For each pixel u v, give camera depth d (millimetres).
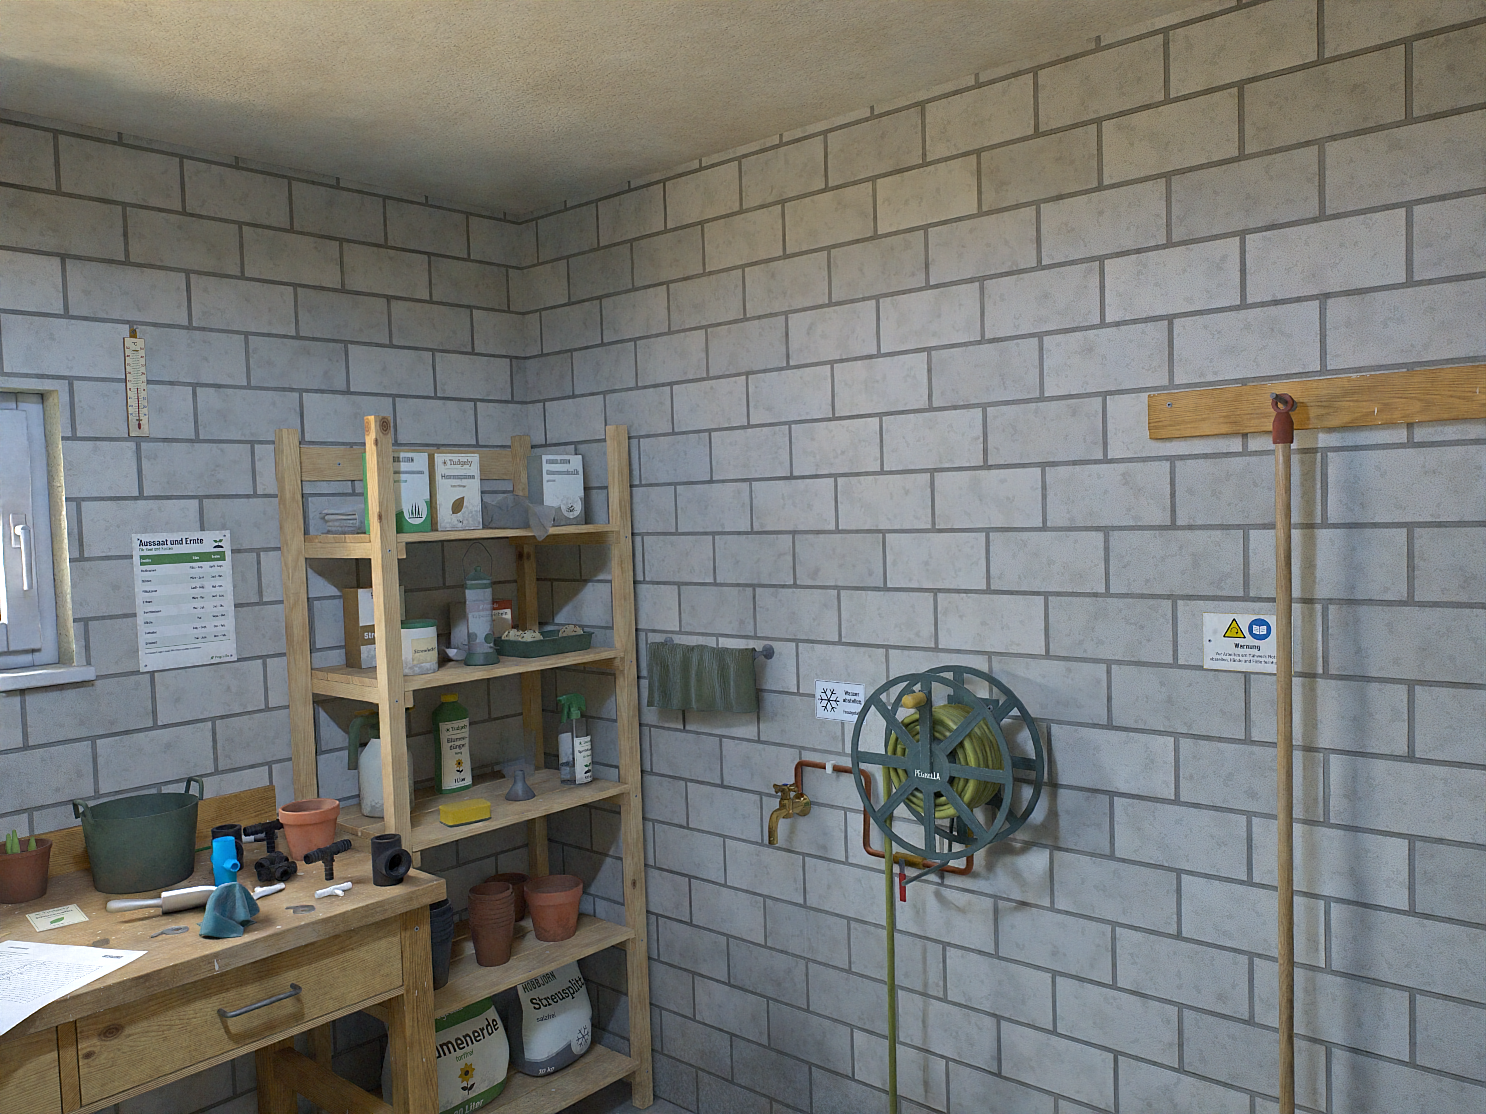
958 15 1991
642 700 3009
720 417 2768
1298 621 1932
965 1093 2424
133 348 2451
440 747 2911
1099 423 2141
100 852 2201
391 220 2923
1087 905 2216
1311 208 1881
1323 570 1902
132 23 1912
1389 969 1872
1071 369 2171
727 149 2697
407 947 2209
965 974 2407
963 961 2408
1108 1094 2210
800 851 2684
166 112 2331
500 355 3180
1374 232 1823
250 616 2658
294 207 2729
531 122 2464
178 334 2532
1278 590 1879
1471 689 1773
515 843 3232
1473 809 1781
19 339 2300
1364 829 1884
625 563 2938
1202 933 2071
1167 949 2116
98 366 2410
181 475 2539
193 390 2557
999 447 2281
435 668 2616
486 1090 2771
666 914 2998
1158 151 2039
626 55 2117
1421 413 1774
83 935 1995
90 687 2404
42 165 2328
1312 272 1886
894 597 2467
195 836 2320
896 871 2507
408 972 2211
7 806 2291
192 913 2089
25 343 2308
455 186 2925
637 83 2259
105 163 2417
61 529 2388
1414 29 1770
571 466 2947
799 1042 2721
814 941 2672
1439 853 1815
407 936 2209
